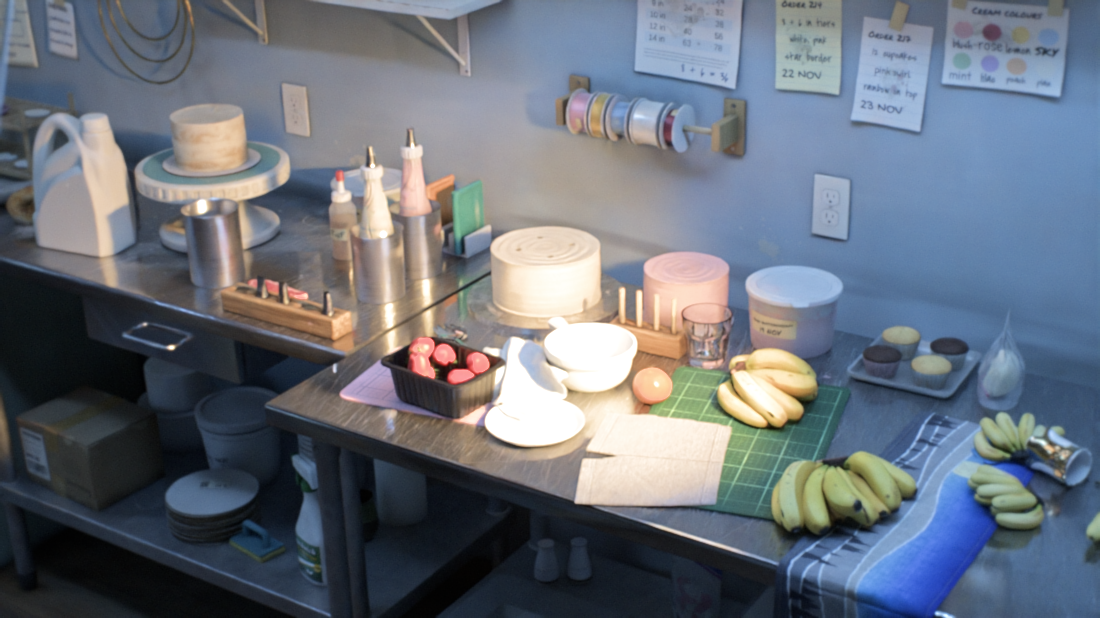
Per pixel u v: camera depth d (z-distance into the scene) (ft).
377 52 10.939
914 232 9.150
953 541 7.160
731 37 9.344
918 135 8.920
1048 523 7.286
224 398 11.996
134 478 11.825
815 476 7.358
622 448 8.002
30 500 11.868
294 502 11.680
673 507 7.503
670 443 8.035
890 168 9.089
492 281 9.690
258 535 11.144
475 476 7.894
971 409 8.342
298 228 11.117
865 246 9.361
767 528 7.309
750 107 9.457
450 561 10.916
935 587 6.827
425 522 11.372
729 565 7.181
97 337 10.579
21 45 13.055
